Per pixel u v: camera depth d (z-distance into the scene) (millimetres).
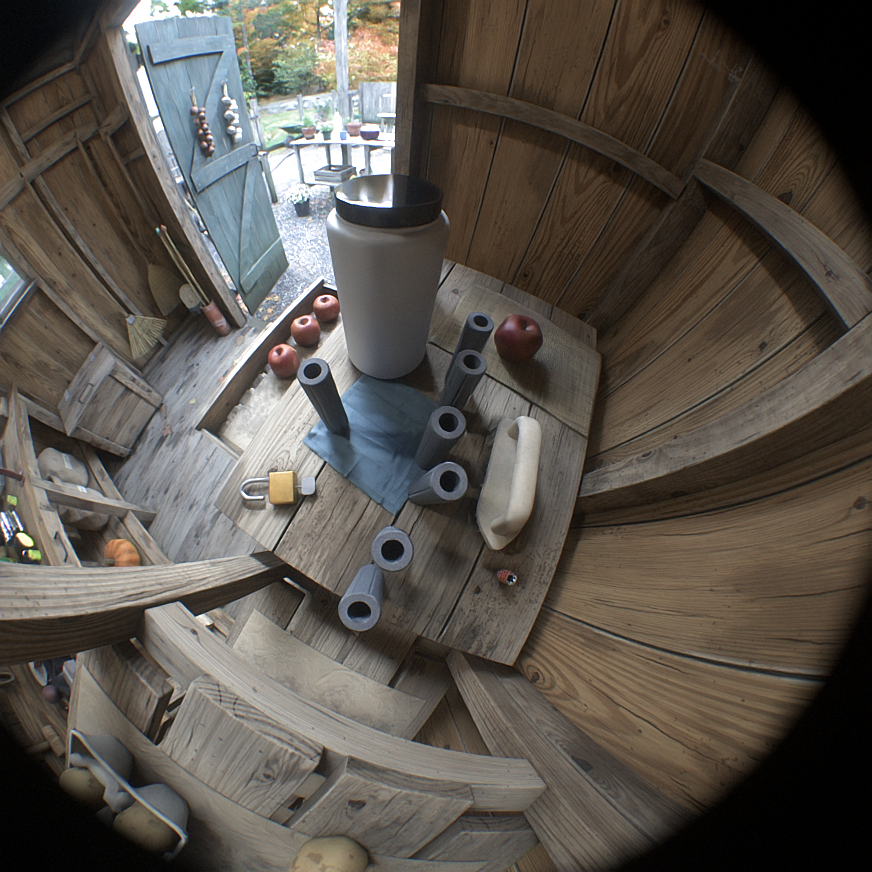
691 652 79
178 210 819
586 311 555
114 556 680
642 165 211
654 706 71
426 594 263
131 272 1068
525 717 141
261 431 337
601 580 249
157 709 53
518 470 248
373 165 3262
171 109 424
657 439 266
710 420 179
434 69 245
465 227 543
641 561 204
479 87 253
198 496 1181
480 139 349
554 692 184
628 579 207
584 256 449
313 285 660
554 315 460
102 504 732
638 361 369
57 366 780
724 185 101
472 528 298
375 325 271
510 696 185
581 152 277
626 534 251
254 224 1359
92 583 70
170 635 91
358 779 52
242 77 9367
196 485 1205
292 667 287
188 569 169
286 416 348
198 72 378
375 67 8896
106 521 825
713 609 85
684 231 246
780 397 67
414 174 451
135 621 85
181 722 52
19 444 367
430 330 422
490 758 83
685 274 260
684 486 175
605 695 125
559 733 109
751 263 115
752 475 103
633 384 367
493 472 291
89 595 62
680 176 191
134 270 1082
